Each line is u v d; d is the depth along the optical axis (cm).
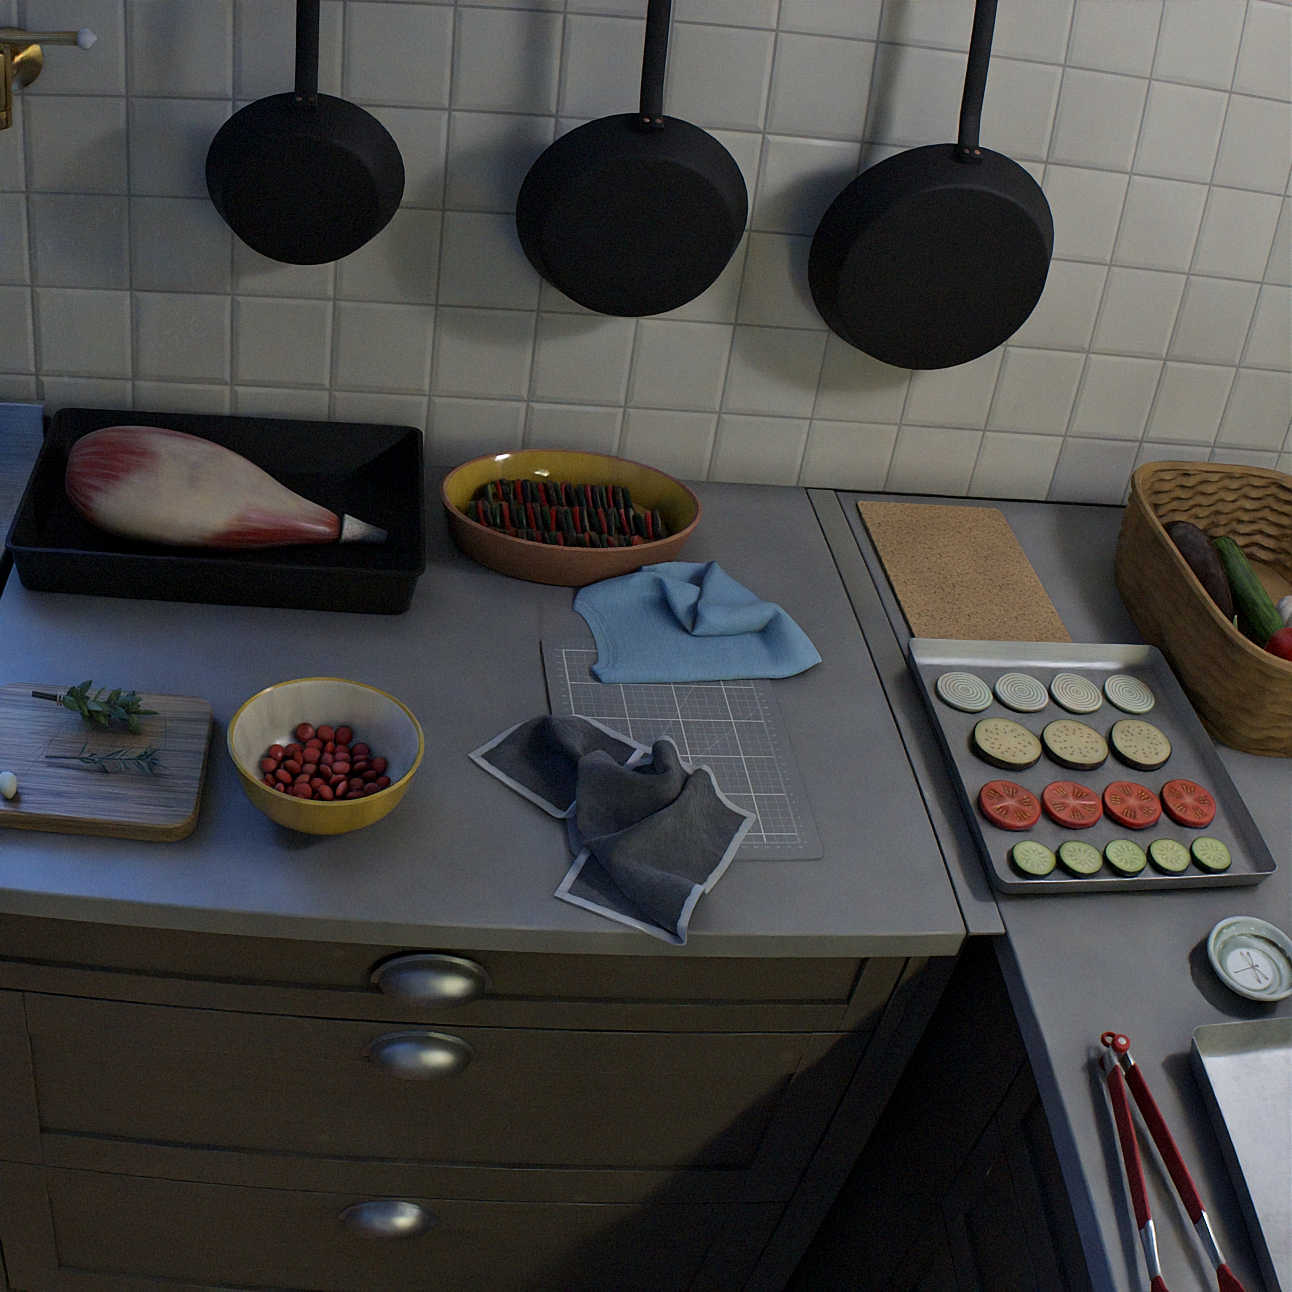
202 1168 142.2
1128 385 156.1
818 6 141.5
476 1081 131.4
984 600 147.8
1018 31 138.8
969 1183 114.0
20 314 171.2
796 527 161.6
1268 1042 93.8
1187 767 123.2
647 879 114.4
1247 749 124.1
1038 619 144.4
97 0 152.0
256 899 117.4
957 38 140.5
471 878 118.7
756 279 157.2
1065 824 118.0
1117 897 110.6
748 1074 127.5
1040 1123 104.5
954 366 158.6
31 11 153.4
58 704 132.3
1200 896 109.3
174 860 121.3
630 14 145.1
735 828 121.4
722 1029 123.5
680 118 149.7
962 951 125.6
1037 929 108.7
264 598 149.9
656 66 139.3
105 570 150.3
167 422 172.8
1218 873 111.0
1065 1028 99.6
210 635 147.3
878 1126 138.8
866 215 141.3
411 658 143.7
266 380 171.3
